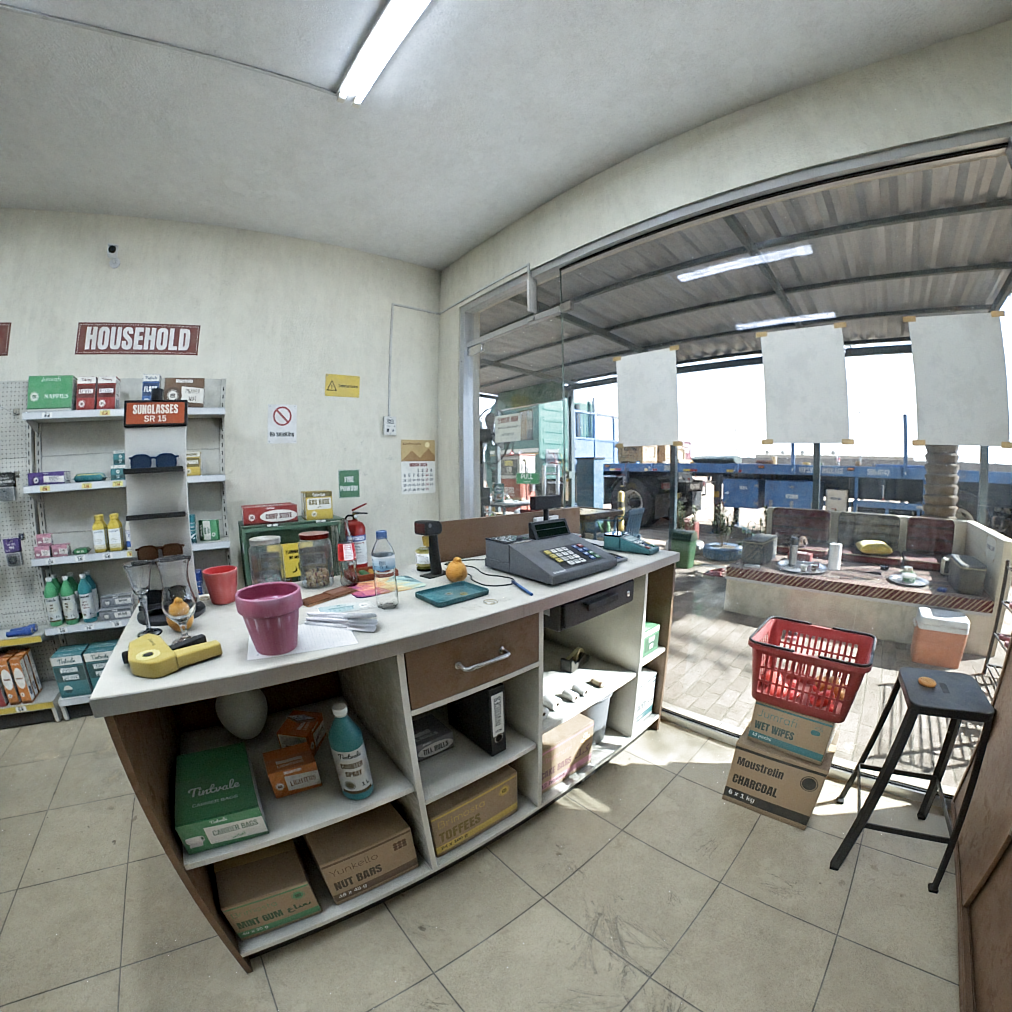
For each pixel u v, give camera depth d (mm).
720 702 1941
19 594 1217
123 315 1570
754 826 1061
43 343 1255
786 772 1057
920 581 2324
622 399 1960
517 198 2088
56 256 1200
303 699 1206
